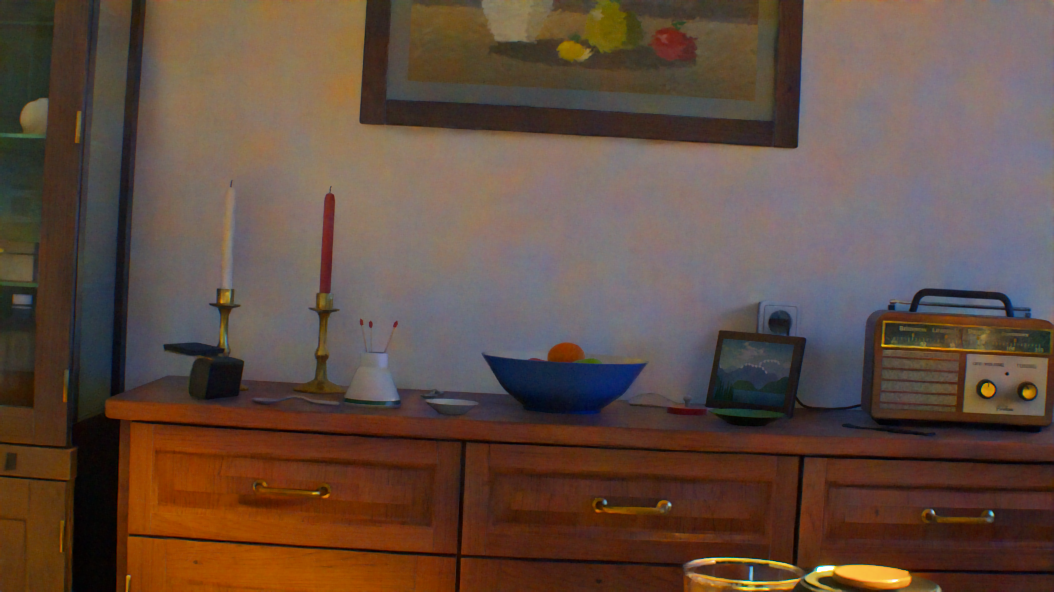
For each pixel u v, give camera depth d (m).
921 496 2.350
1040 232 2.826
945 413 2.511
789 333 2.775
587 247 2.801
